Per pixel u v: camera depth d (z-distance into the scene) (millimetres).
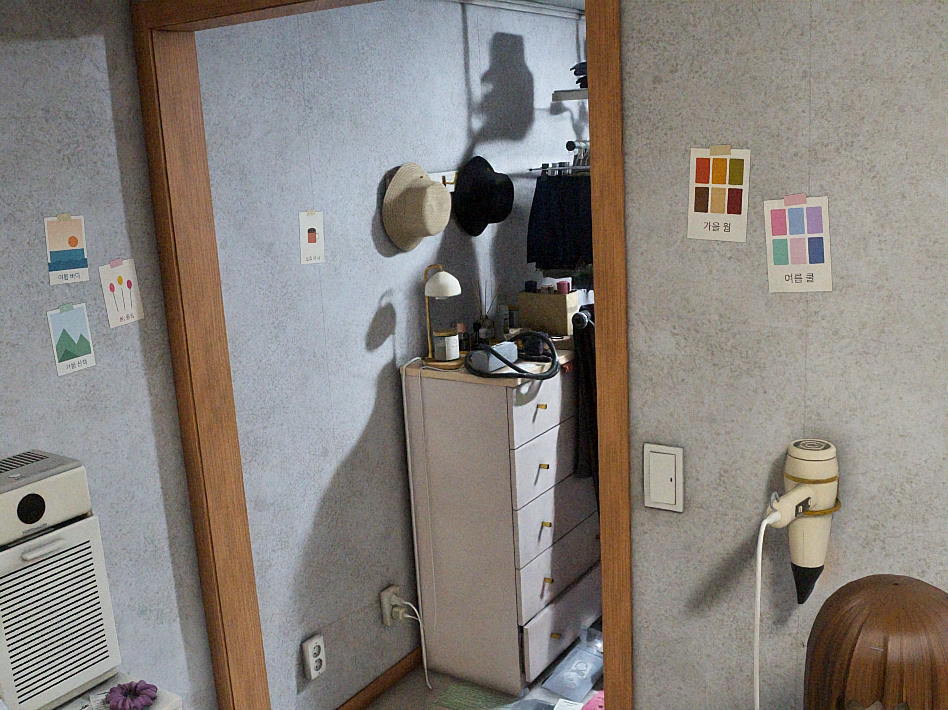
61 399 2164
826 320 1524
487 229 3589
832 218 1485
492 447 3027
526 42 3718
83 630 1967
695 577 1751
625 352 1719
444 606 3284
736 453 1656
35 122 2056
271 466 2742
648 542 1789
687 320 1653
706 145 1569
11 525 1833
